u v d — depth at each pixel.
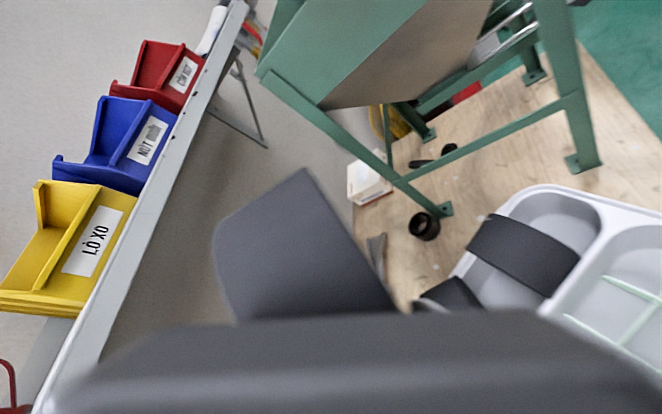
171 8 0.598
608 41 1.185
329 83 0.311
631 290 0.270
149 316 0.383
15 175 0.335
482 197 0.529
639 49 1.089
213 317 0.444
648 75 1.036
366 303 0.093
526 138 0.509
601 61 1.176
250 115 0.661
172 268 0.425
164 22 0.572
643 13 1.126
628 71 1.088
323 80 0.308
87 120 0.410
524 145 0.507
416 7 0.242
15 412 0.212
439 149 0.655
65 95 0.401
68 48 0.425
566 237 0.337
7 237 0.313
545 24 0.247
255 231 0.102
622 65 1.112
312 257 0.092
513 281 0.361
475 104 0.626
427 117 1.073
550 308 0.277
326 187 0.783
